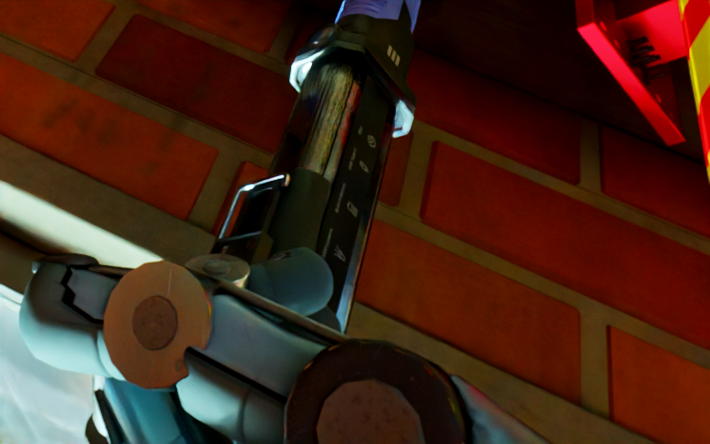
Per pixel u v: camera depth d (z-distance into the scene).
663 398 0.421
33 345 0.126
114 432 0.131
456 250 0.471
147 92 0.517
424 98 0.556
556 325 0.441
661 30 0.451
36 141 0.474
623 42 0.450
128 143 0.485
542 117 0.563
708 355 0.448
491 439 0.092
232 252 0.289
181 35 0.561
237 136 0.505
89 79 0.520
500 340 0.428
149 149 0.484
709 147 0.205
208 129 0.506
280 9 0.601
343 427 0.097
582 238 0.490
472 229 0.480
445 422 0.093
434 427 0.093
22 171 0.441
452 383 0.109
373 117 0.360
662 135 0.452
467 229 0.479
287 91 0.539
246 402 0.106
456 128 0.541
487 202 0.498
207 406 0.109
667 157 0.558
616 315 0.457
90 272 0.131
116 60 0.532
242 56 0.561
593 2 0.443
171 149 0.487
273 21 0.589
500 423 0.095
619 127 0.549
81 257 0.133
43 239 0.454
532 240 0.482
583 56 0.526
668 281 0.477
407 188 0.499
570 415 0.392
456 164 0.517
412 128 0.538
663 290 0.471
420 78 0.571
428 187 0.500
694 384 0.431
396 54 0.398
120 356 0.116
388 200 0.487
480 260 0.468
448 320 0.432
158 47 0.548
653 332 0.452
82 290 0.126
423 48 0.575
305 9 0.611
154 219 0.433
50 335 0.124
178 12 0.580
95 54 0.537
